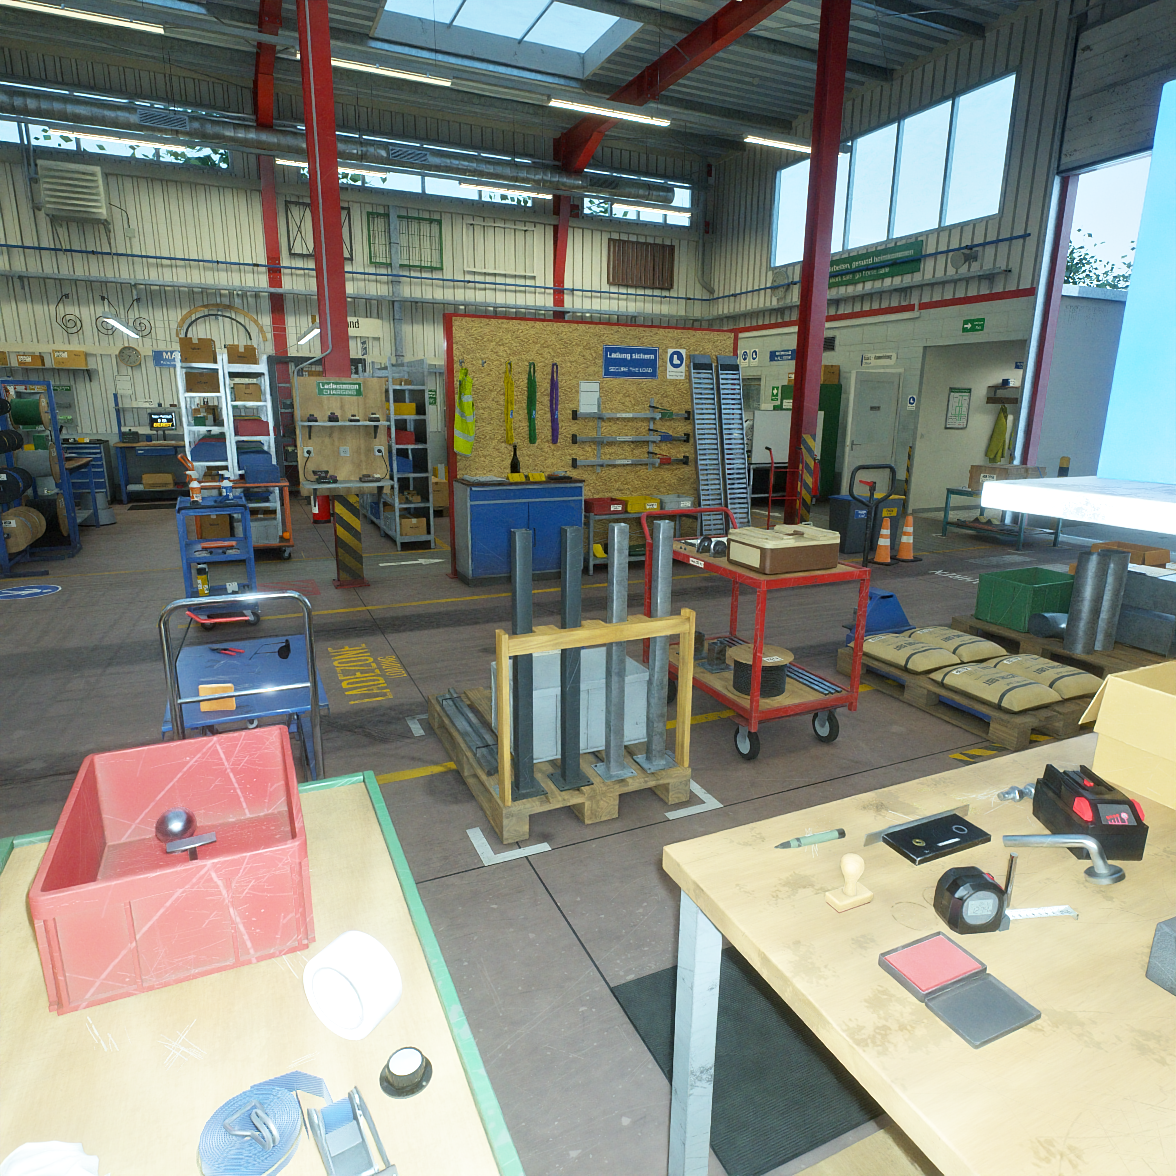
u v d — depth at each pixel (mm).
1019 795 1338
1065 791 1215
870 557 8079
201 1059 851
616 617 2846
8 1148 748
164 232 11370
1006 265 9529
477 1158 744
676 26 9345
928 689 4001
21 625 5347
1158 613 4629
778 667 3438
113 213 11063
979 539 9246
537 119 12789
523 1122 1710
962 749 3591
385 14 9844
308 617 2389
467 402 6481
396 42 10032
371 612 5776
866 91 11255
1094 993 909
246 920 973
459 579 6871
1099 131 8206
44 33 9950
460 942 2274
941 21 9184
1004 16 9235
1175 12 7473
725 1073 1834
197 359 7351
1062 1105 763
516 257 13602
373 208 12454
